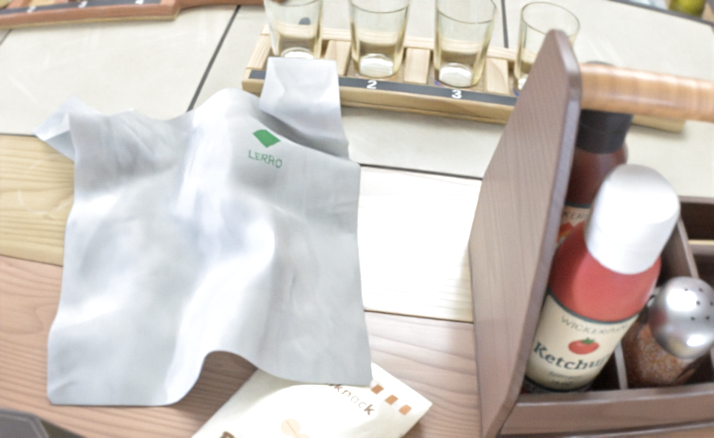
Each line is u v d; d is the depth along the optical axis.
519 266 0.353
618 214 0.288
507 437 0.425
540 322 0.372
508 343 0.370
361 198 0.560
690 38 0.740
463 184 0.572
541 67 0.312
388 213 0.551
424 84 0.620
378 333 0.483
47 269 0.508
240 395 0.425
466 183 0.573
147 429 0.430
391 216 0.549
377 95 0.611
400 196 0.562
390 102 0.616
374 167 0.583
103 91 0.643
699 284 0.383
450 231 0.541
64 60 0.678
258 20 0.716
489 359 0.421
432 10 0.734
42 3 0.749
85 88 0.647
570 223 0.401
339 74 0.625
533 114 0.329
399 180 0.573
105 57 0.679
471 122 0.620
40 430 0.296
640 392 0.378
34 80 0.658
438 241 0.534
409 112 0.623
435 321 0.490
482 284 0.459
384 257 0.524
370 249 0.528
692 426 0.424
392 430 0.416
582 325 0.344
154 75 0.657
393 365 0.467
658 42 0.726
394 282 0.510
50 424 0.310
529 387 0.416
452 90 0.613
